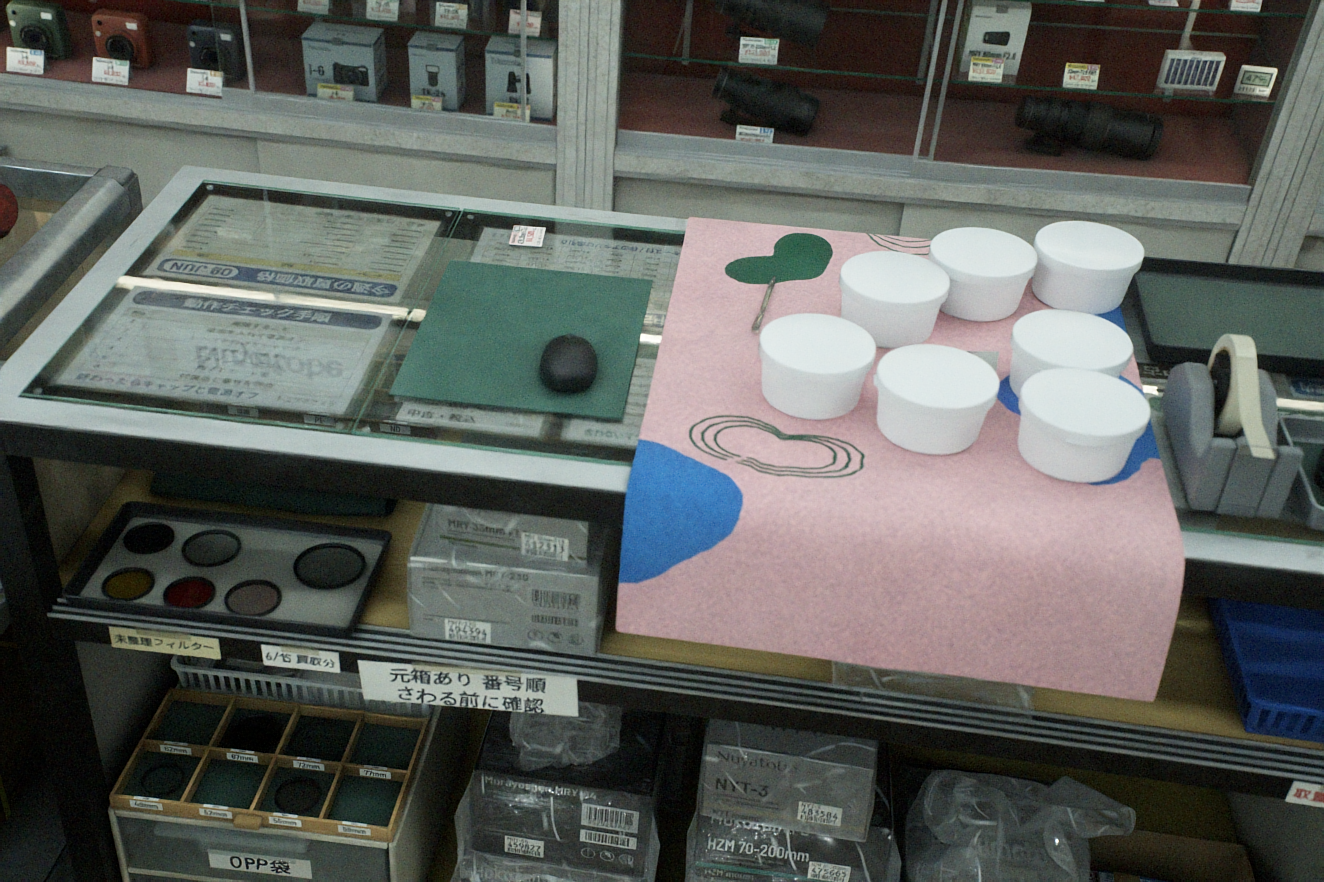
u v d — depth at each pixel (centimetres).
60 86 321.0
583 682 161.4
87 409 152.6
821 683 162.0
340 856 197.2
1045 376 151.1
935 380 149.5
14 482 155.4
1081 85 295.4
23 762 218.4
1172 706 161.9
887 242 187.5
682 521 144.3
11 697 223.6
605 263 182.8
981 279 168.4
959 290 170.7
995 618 143.5
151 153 327.7
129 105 318.9
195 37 322.8
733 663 163.9
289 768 193.7
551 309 171.6
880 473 147.9
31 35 326.2
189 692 201.6
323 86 319.0
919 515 143.2
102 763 191.6
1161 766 156.7
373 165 320.0
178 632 165.1
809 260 183.6
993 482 147.7
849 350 153.6
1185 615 173.9
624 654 164.3
